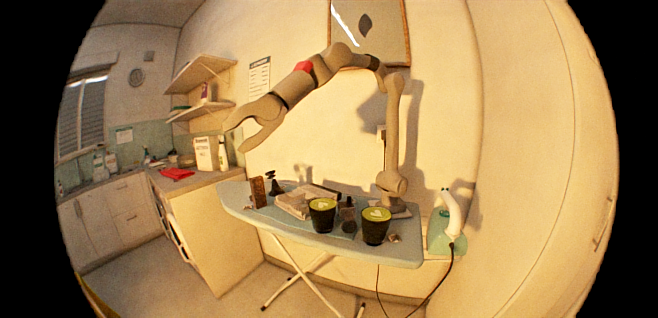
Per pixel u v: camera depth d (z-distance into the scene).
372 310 0.894
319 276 1.141
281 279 1.170
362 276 0.992
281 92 0.310
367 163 0.816
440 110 0.631
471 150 0.609
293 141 0.953
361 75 0.727
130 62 0.821
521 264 0.200
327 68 0.345
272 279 1.157
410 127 0.701
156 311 0.437
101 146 0.666
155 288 0.630
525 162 0.270
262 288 1.048
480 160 0.581
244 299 0.907
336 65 0.354
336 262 1.045
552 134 0.156
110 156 0.774
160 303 0.530
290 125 0.937
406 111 0.691
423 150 0.700
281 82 0.317
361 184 0.852
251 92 1.001
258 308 0.858
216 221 0.932
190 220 0.749
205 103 0.852
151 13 0.649
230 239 1.034
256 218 0.558
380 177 0.607
